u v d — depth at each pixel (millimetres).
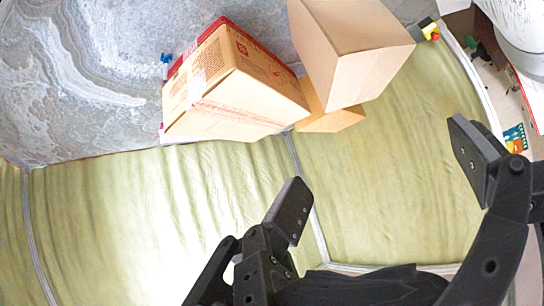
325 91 351
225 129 521
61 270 317
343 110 636
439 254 568
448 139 555
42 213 346
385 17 213
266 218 85
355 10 222
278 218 84
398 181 765
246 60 326
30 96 144
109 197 648
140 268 622
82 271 412
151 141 783
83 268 422
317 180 1244
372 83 319
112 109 442
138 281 586
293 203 96
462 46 1640
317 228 1208
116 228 621
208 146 1056
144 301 550
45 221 350
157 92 485
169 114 391
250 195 1115
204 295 57
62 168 507
